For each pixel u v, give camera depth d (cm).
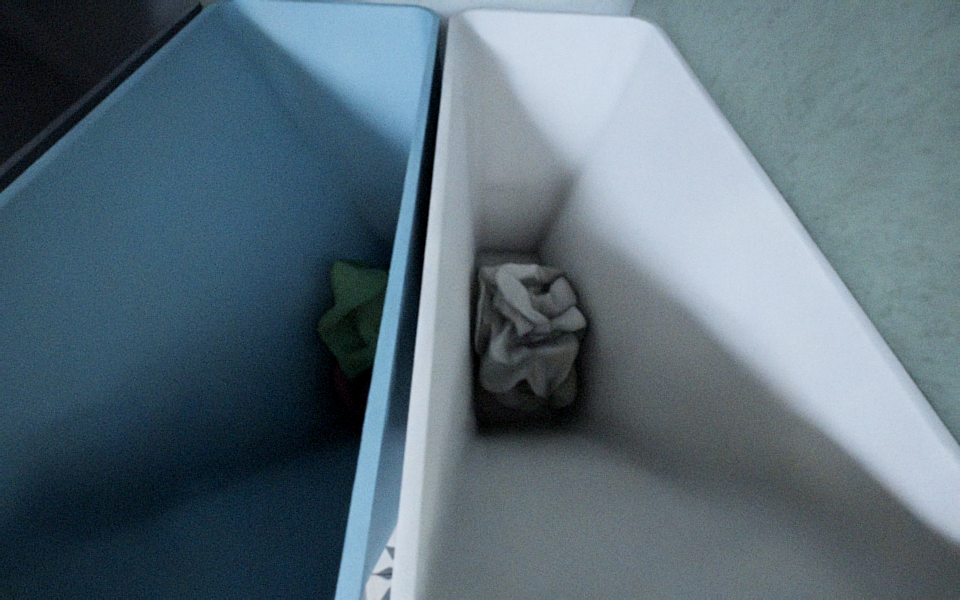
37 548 13.4
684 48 23.5
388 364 10.5
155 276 19.2
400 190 48.8
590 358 40.1
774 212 15.7
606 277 35.4
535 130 38.2
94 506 15.9
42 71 27.5
